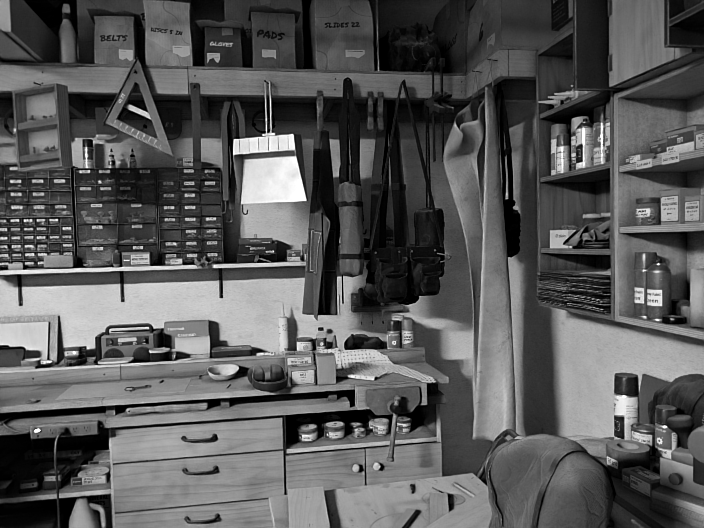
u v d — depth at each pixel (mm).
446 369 3359
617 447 1455
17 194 2809
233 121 2607
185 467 2507
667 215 1654
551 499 963
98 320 3032
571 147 2177
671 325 1636
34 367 2620
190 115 3033
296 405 2517
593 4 1786
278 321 3107
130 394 2408
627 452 1420
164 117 3001
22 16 2174
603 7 1792
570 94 2102
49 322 2975
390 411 2439
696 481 1187
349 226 2509
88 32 2548
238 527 2555
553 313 2753
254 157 2561
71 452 2902
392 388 2453
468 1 2679
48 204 2877
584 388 2514
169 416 2429
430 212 2819
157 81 2457
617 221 1849
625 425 1639
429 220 2817
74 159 2984
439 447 2695
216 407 2514
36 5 2576
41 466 2723
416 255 2642
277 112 3107
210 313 3126
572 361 2602
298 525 1302
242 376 2692
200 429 2512
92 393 2438
